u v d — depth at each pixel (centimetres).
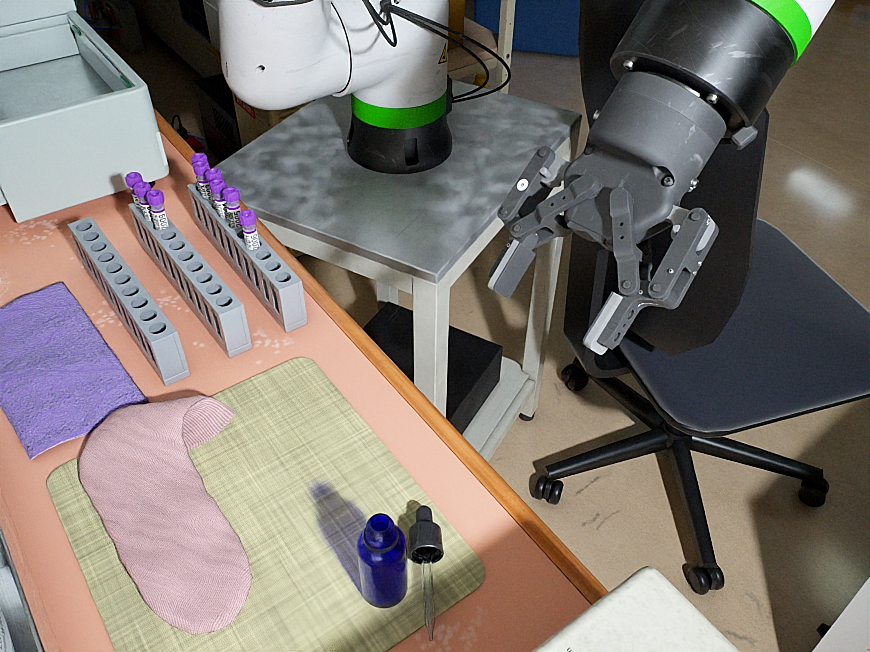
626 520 151.7
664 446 154.8
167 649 50.3
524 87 288.8
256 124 188.4
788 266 138.1
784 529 150.8
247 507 58.2
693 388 116.6
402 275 95.4
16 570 48.0
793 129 267.6
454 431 64.1
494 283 52.8
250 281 75.4
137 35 302.9
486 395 153.2
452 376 145.2
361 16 91.3
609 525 150.8
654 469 160.8
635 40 47.1
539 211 51.6
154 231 74.9
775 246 142.7
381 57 94.6
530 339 153.4
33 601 48.8
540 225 51.9
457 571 54.6
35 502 58.6
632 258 47.1
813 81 295.1
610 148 48.8
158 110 271.7
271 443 62.7
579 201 50.4
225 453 61.9
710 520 152.0
